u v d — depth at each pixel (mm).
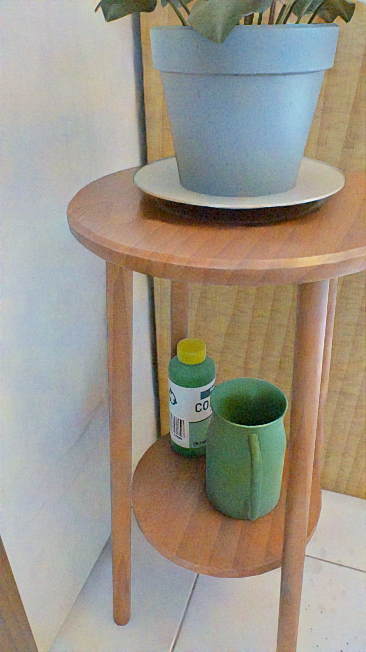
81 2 458
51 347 503
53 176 460
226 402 557
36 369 483
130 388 456
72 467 589
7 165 398
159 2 531
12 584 476
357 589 663
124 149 588
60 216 481
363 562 696
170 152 609
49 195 459
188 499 580
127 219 370
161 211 384
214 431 522
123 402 456
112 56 527
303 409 393
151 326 768
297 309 364
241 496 532
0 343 425
